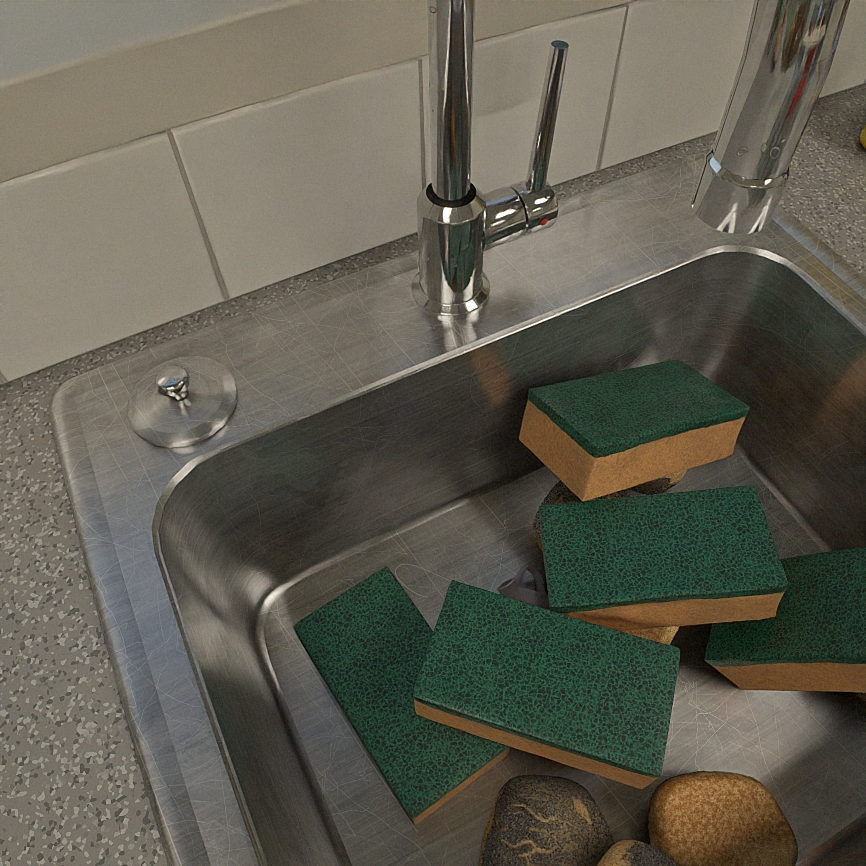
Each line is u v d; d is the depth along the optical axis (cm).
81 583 37.5
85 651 35.4
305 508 50.2
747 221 21.1
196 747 32.6
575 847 41.2
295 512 49.9
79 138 36.1
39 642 35.7
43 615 36.5
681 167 56.0
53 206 37.9
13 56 33.7
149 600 36.7
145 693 33.9
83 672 34.8
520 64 45.1
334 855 44.0
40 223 38.2
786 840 41.0
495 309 47.7
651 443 48.5
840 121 60.3
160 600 36.6
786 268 50.3
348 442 47.1
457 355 46.0
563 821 42.1
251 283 48.5
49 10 36.4
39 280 40.8
